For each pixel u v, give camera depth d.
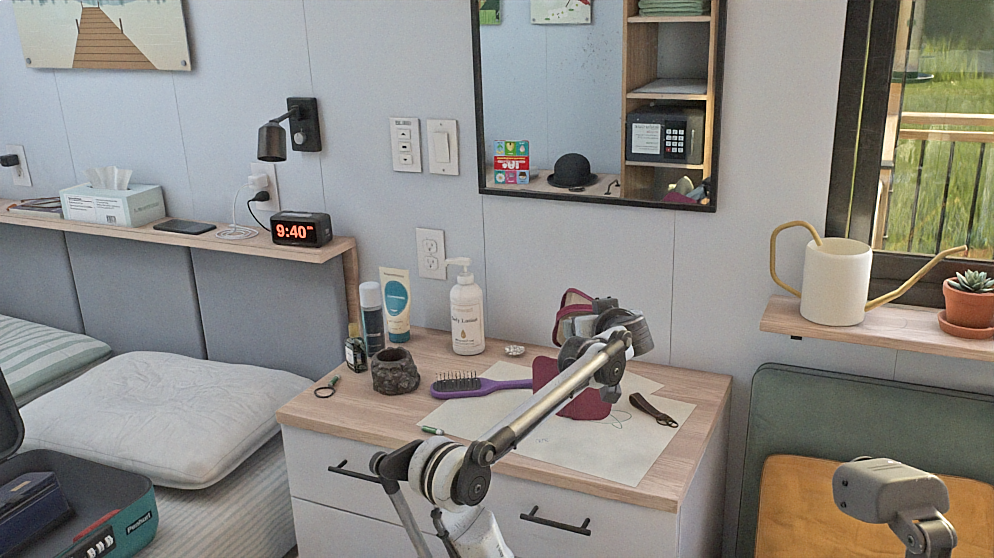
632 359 1.754
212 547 1.637
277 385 1.947
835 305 1.417
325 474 1.612
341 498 1.614
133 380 2.026
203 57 1.980
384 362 1.639
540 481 1.389
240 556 1.715
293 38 1.857
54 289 2.395
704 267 1.625
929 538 0.662
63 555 1.391
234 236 1.990
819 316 1.436
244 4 1.884
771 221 1.543
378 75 1.796
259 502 1.757
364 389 1.674
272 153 1.679
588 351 1.040
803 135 1.473
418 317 1.955
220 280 2.105
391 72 1.780
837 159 1.477
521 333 1.850
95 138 2.218
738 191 1.551
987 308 1.347
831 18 1.397
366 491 1.580
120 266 2.246
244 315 2.108
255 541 1.747
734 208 1.564
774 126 1.489
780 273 1.567
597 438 1.466
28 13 2.148
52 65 2.171
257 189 2.032
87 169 2.146
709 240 1.604
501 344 1.849
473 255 1.838
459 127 1.753
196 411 1.814
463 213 1.815
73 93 2.200
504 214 1.773
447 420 1.544
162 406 1.850
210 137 2.049
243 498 1.737
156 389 2.012
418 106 1.779
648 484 1.333
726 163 1.544
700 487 1.466
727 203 1.567
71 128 2.244
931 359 1.502
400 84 1.780
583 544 1.403
